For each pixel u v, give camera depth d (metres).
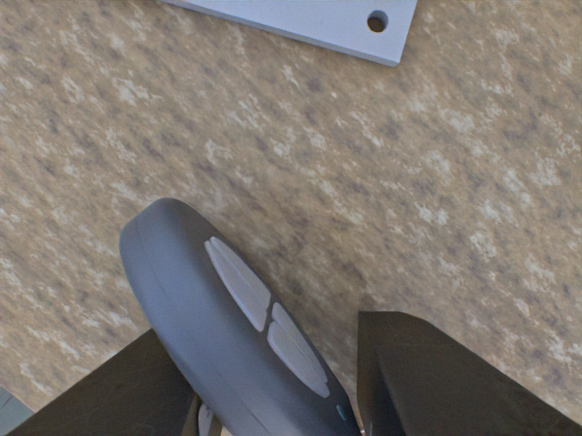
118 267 0.097
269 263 0.097
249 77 0.091
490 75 0.092
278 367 0.065
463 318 0.100
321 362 0.091
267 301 0.083
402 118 0.093
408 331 0.083
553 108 0.093
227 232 0.096
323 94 0.092
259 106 0.092
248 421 0.062
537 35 0.090
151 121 0.092
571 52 0.091
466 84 0.092
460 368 0.071
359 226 0.096
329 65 0.091
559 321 0.100
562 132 0.094
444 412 0.060
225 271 0.072
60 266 0.097
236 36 0.090
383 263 0.098
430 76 0.092
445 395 0.064
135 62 0.091
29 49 0.090
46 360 0.100
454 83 0.092
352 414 0.084
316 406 0.068
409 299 0.099
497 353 0.101
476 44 0.091
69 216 0.095
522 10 0.090
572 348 0.101
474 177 0.095
